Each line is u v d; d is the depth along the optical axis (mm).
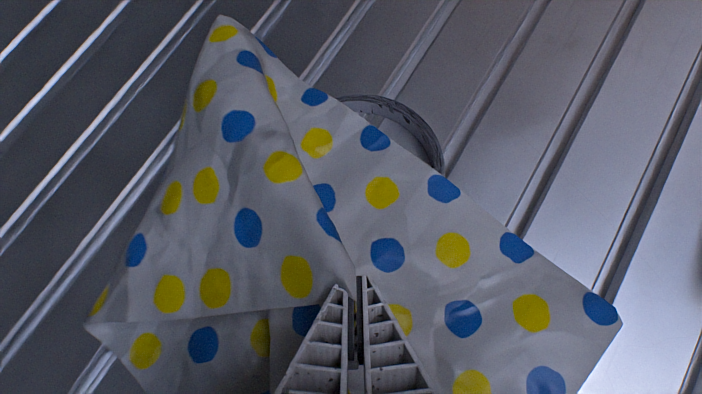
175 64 303
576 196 245
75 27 324
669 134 265
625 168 248
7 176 285
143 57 308
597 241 236
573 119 274
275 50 299
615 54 274
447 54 285
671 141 263
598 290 238
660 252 231
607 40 291
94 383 247
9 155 291
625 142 253
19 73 314
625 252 241
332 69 289
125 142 285
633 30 278
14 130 302
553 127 260
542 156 256
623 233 247
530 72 274
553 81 271
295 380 134
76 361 240
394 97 292
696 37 272
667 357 214
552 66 274
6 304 255
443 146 263
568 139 270
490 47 283
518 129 262
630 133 255
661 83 263
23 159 288
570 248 236
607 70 271
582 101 277
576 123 273
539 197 259
